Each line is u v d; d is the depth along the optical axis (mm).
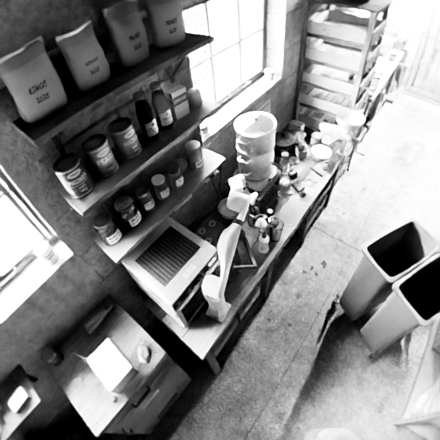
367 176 3154
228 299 1539
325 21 2142
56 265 1177
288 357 2038
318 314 2221
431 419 1247
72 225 1148
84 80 789
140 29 865
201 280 1348
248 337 2160
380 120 3852
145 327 2052
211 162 1522
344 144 2142
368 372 1902
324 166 2084
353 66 1951
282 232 1793
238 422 1795
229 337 2030
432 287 1672
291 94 2393
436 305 1667
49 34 754
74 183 912
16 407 1005
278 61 2026
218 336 1419
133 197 1380
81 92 840
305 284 2396
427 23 3601
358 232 2682
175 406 1889
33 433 1435
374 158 3342
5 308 1058
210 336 1420
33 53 652
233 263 1523
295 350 2064
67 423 1708
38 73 665
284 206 1930
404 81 4457
